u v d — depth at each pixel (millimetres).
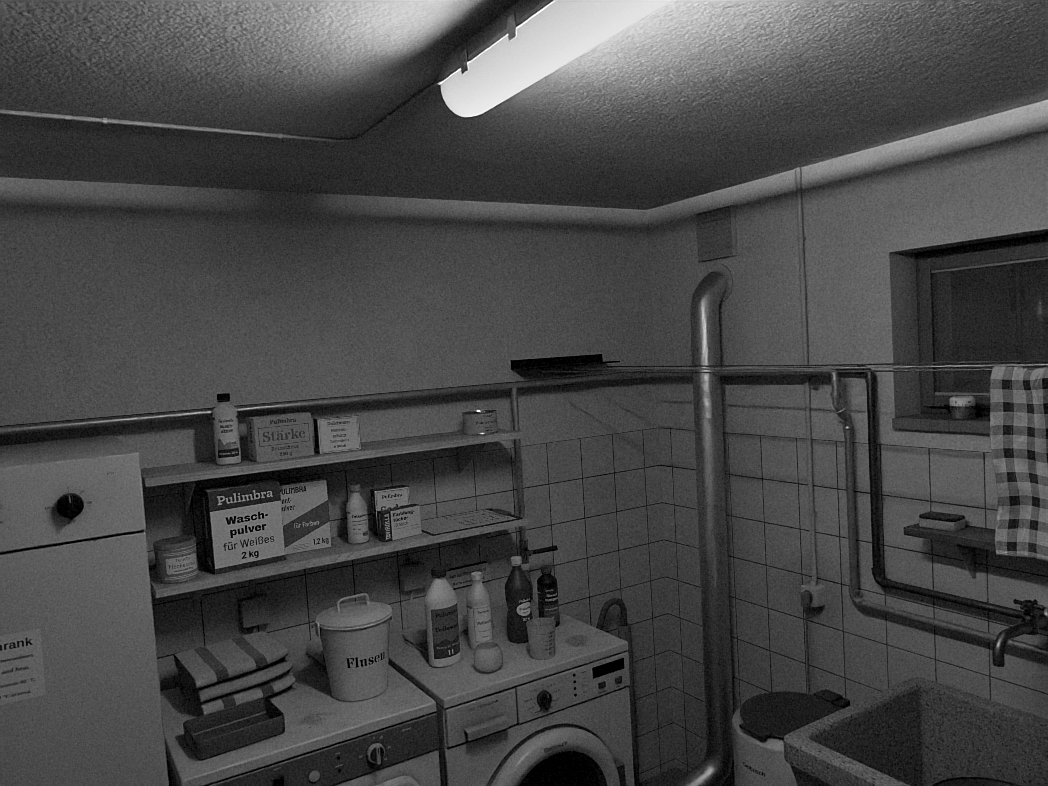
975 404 2136
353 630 2015
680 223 2964
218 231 2283
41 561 1538
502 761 2143
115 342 2150
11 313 2025
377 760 1913
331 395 2466
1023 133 1942
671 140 2055
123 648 1616
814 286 2489
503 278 2781
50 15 1131
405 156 2050
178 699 2129
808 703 2373
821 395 2501
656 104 1735
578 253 2946
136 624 1628
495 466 2779
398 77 1469
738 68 1535
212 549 2103
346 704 2034
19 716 1524
